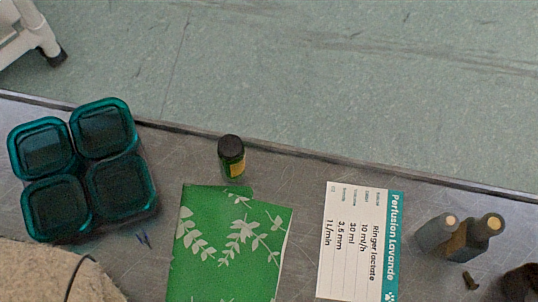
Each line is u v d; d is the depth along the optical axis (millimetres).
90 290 702
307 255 796
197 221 794
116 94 1816
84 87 1823
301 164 839
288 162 840
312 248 799
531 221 814
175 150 844
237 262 785
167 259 793
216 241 789
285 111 1801
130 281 783
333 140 1771
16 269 690
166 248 798
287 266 791
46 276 687
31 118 859
